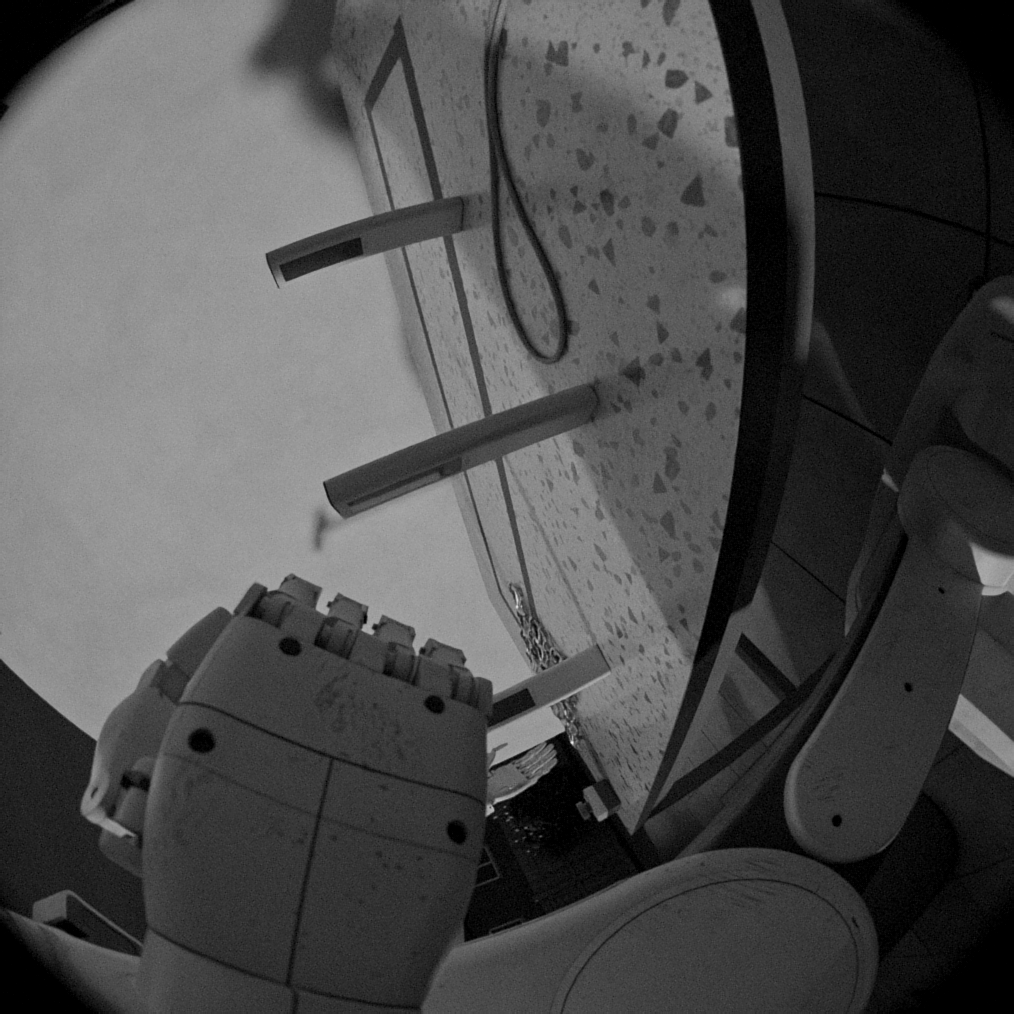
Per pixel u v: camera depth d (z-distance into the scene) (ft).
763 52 0.247
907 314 1.611
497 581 3.490
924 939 1.450
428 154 1.103
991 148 0.520
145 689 0.302
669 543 0.850
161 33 0.910
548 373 1.064
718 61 0.256
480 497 2.681
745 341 0.474
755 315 0.456
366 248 1.065
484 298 1.244
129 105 1.197
